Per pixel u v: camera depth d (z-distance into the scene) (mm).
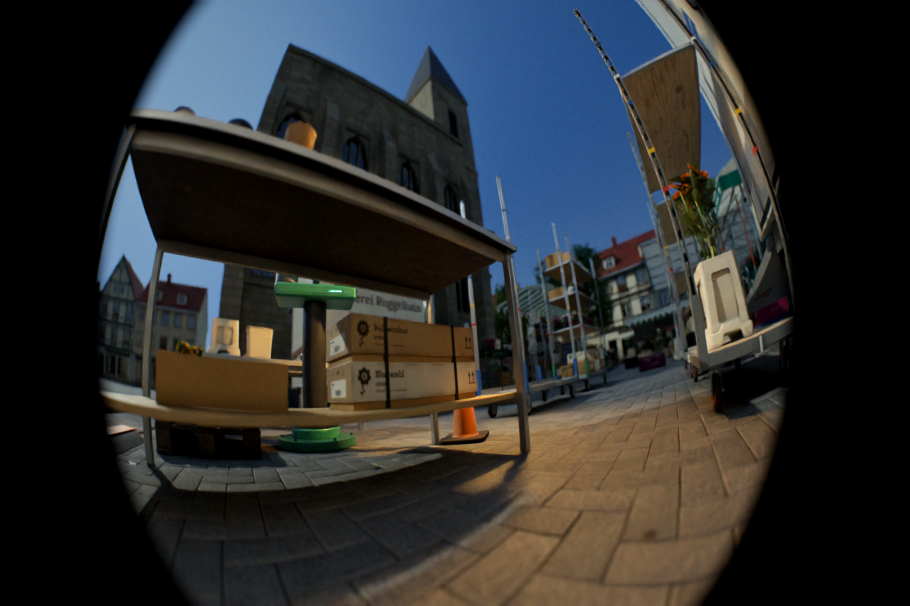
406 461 1169
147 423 545
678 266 6959
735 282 719
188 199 598
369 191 798
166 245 709
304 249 1052
